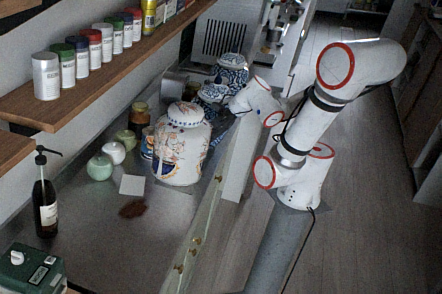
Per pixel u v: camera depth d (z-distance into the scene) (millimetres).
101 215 1355
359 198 2967
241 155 2662
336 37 6404
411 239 2625
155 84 2159
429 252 2533
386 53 971
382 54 968
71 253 1210
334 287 2279
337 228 2688
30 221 1319
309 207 1408
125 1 1548
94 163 1480
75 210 1372
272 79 2416
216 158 1672
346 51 957
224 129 1598
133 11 1357
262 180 1342
